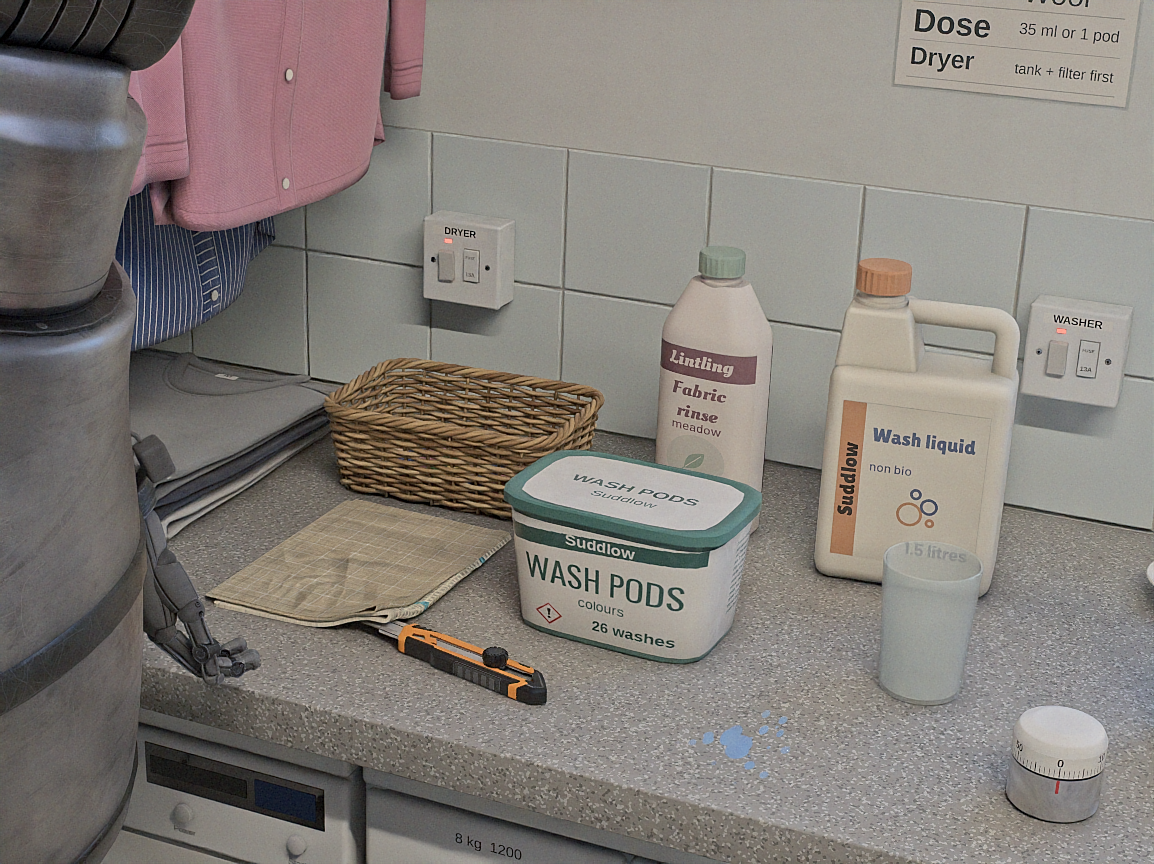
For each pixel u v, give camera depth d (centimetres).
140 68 83.7
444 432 164.0
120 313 88.8
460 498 167.1
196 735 144.8
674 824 124.9
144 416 174.7
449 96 184.4
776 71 170.4
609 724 133.2
